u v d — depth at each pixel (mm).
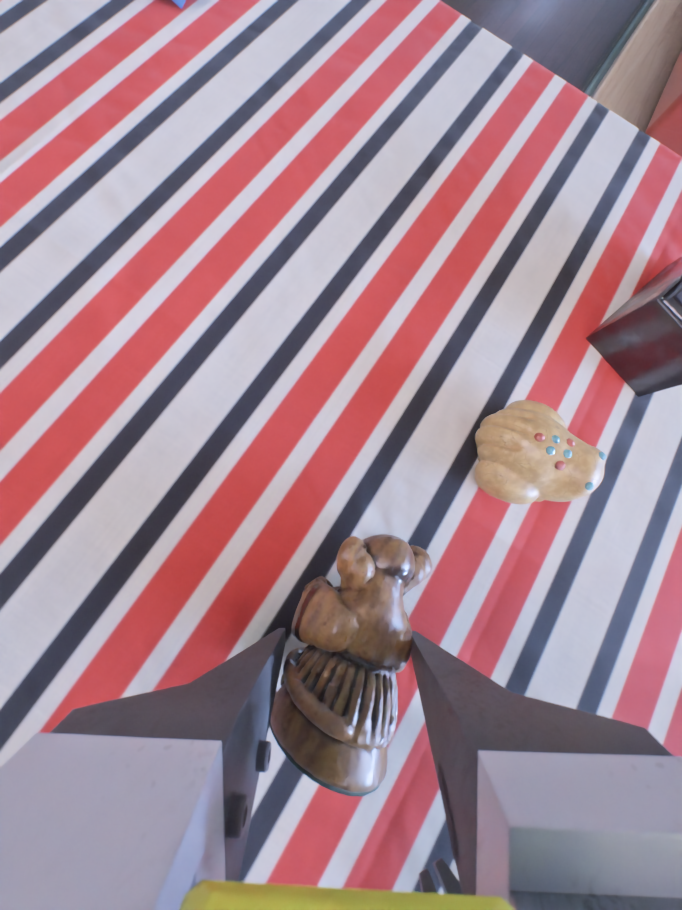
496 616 142
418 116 190
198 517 136
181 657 126
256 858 117
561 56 1415
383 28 200
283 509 141
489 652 139
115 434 139
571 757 54
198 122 173
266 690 90
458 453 154
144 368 145
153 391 144
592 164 199
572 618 146
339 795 124
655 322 144
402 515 146
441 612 140
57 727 63
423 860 123
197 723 64
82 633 124
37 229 152
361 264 168
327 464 147
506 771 52
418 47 201
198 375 148
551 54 1410
